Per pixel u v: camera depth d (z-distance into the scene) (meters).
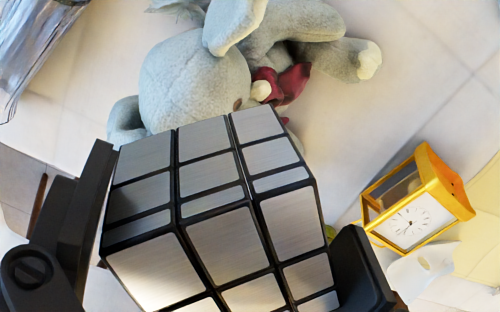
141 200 0.074
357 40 0.365
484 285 0.862
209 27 0.192
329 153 0.481
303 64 0.335
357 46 0.360
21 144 0.283
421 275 0.727
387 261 0.686
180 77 0.197
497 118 0.528
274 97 0.276
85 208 0.054
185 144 0.094
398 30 0.392
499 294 0.919
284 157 0.093
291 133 0.422
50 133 0.298
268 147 0.096
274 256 0.093
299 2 0.290
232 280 0.088
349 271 0.127
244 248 0.085
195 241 0.075
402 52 0.414
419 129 0.500
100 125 0.327
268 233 0.087
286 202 0.086
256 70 0.280
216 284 0.085
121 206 0.071
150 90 0.194
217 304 0.089
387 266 0.696
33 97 0.260
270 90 0.260
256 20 0.197
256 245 0.087
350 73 0.371
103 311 0.655
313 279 0.107
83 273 0.053
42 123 0.285
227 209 0.076
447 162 0.560
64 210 0.056
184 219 0.071
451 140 0.532
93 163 0.062
